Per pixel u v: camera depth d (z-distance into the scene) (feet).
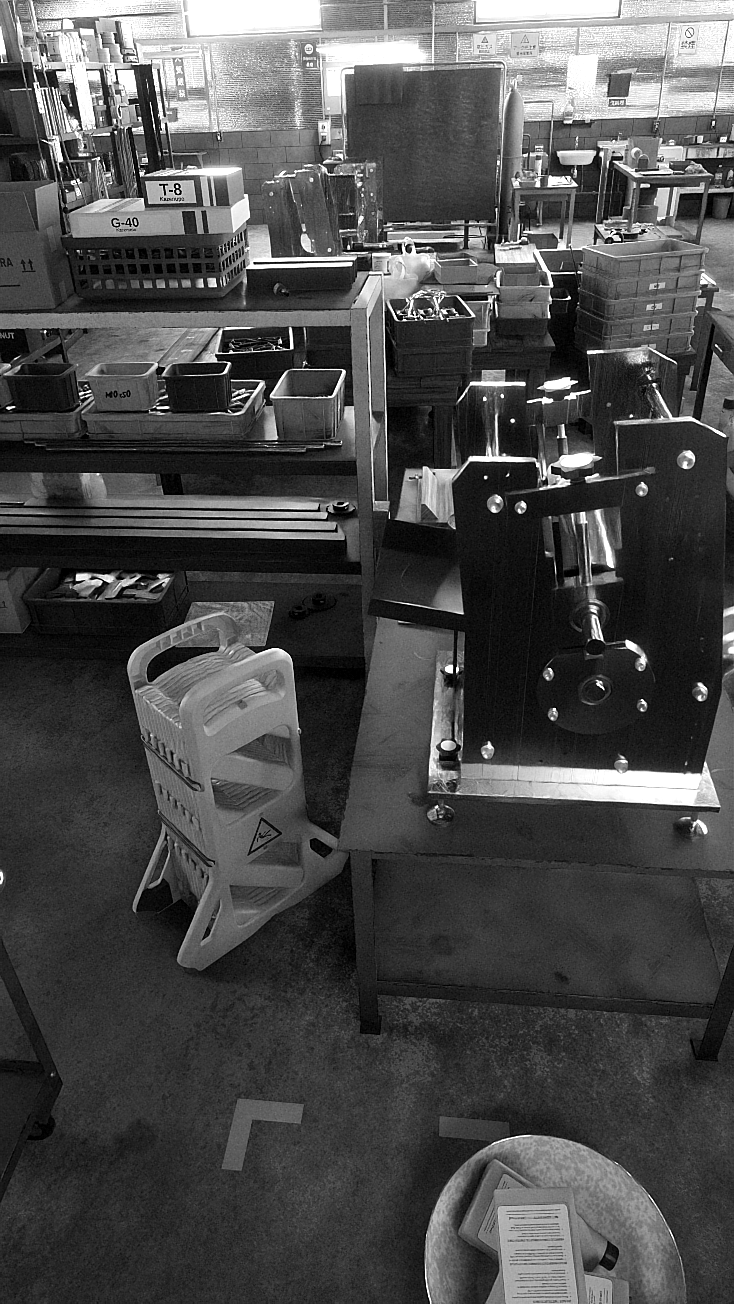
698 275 15.117
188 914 7.451
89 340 24.143
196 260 8.011
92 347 23.494
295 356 14.557
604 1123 5.867
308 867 7.383
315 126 39.274
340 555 9.237
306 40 37.494
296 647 10.002
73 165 24.925
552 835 5.326
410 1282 5.136
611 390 5.127
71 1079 6.252
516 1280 4.597
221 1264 5.246
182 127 39.857
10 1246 5.366
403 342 12.998
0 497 10.846
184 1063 6.325
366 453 8.400
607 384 5.110
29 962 7.098
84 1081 6.236
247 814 6.584
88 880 7.806
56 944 7.237
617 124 38.018
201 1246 5.331
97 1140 5.886
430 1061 6.275
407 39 37.096
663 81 36.977
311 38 37.434
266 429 9.309
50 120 22.446
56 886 7.760
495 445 4.852
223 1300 5.092
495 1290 4.759
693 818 5.246
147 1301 5.100
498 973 6.164
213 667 6.521
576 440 16.499
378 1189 5.568
